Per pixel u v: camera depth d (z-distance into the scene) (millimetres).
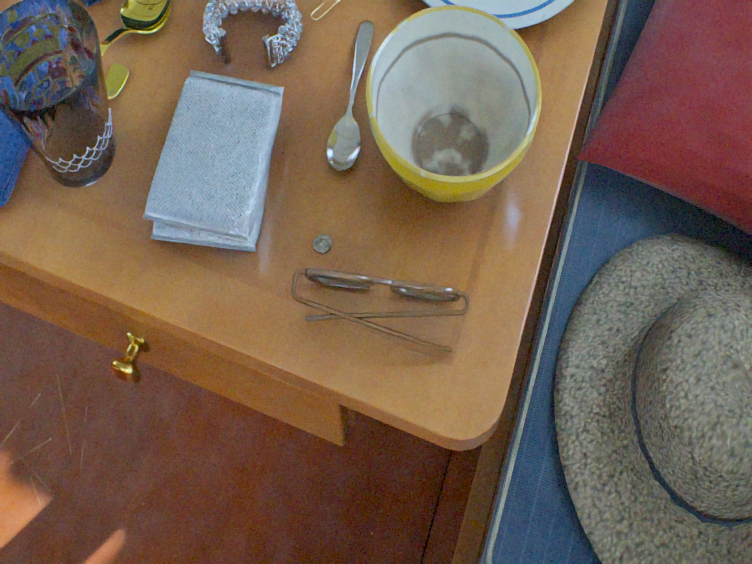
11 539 1395
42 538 1394
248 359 723
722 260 1048
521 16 814
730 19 1057
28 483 1427
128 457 1440
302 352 716
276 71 818
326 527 1394
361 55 815
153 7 845
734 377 878
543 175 773
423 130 778
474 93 779
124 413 1467
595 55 1320
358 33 828
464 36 760
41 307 827
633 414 945
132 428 1458
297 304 731
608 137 1060
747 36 1049
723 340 891
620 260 1049
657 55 1062
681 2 1086
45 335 1521
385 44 732
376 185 772
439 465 1427
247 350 717
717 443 861
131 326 775
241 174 729
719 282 1029
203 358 767
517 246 748
